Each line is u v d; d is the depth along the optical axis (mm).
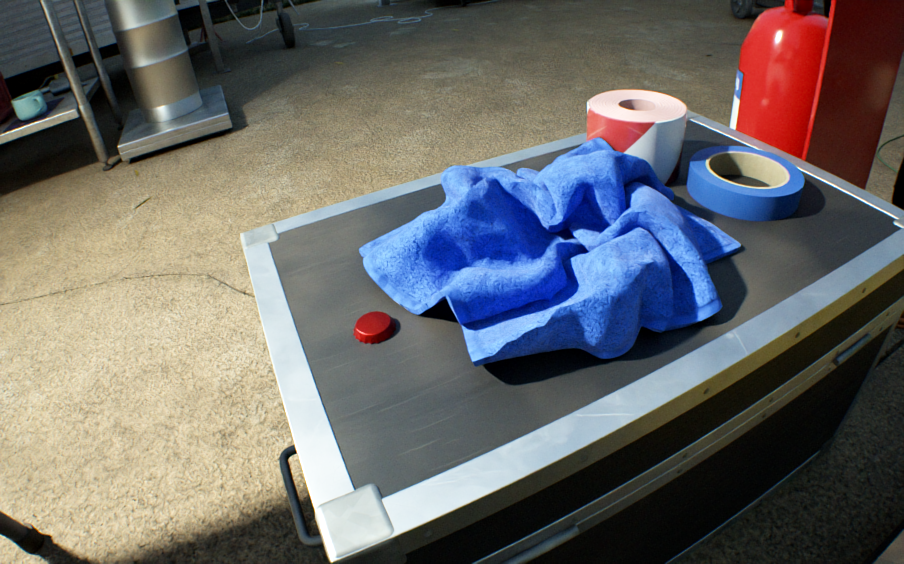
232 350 899
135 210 1413
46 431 771
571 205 410
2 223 1491
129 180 1608
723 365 320
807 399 441
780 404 406
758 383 359
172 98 1780
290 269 461
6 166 1993
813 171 514
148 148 1718
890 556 401
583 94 1778
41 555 591
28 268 1224
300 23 3726
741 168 515
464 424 310
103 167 1752
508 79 1989
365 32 3082
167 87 1753
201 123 1756
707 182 464
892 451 585
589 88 1827
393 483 282
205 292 1049
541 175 447
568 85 1871
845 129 613
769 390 378
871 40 549
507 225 420
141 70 1694
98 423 780
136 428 769
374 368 355
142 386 844
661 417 311
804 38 599
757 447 439
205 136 1804
